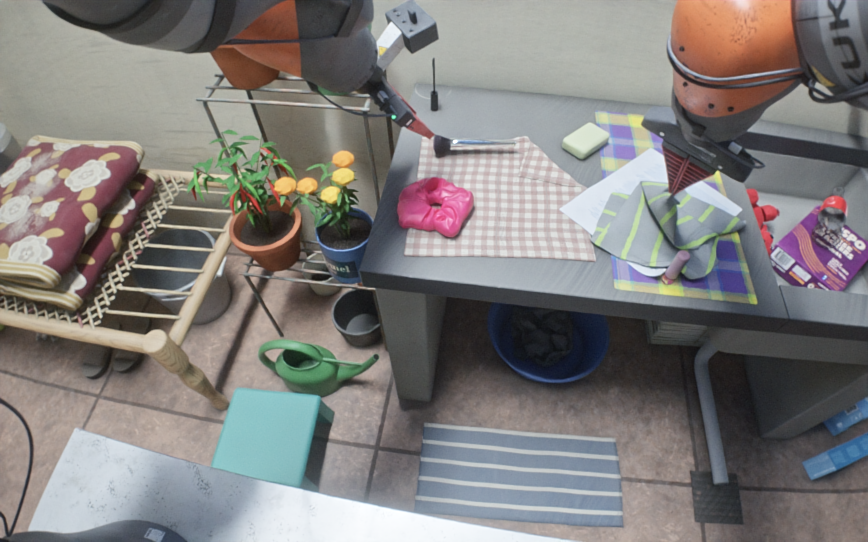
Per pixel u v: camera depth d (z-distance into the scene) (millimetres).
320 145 1286
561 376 1424
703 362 1387
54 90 1226
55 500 541
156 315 1102
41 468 1225
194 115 1252
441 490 1227
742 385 1404
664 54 945
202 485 565
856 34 231
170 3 315
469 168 908
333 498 561
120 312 1087
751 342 854
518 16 930
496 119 1001
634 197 834
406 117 674
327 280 1511
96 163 1135
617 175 897
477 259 777
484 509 1200
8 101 1275
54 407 1340
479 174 898
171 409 1354
